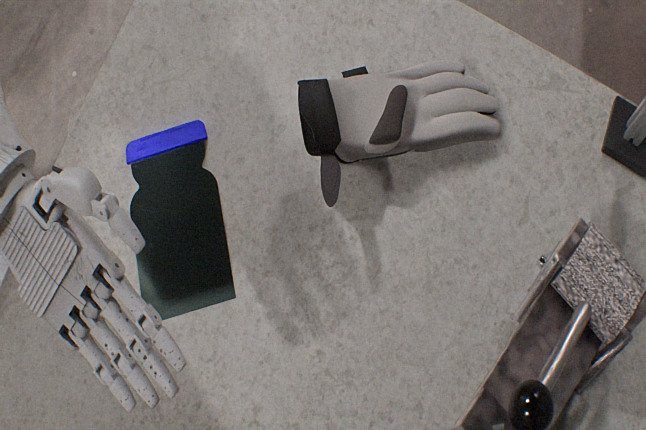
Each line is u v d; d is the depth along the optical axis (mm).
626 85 1603
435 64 769
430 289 739
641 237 746
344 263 749
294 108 793
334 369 722
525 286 737
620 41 1632
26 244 526
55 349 734
